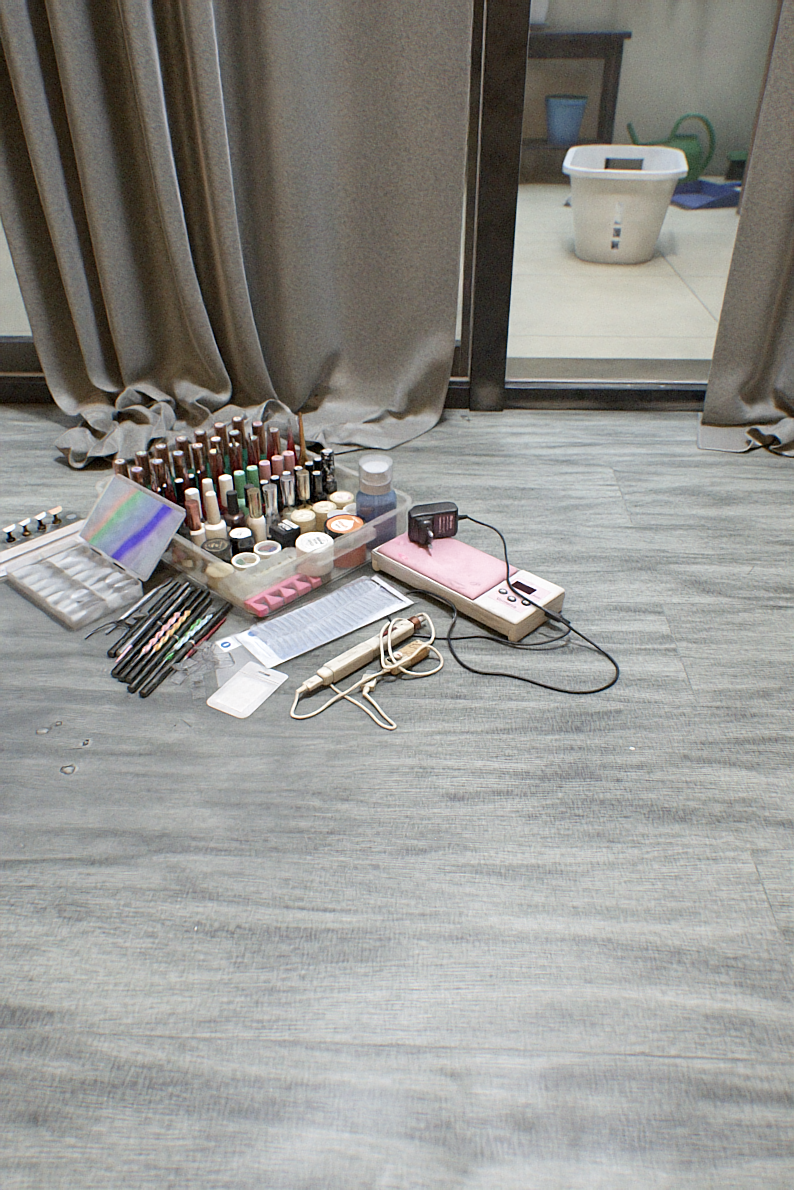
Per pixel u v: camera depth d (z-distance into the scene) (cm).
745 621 107.0
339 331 155.1
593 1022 65.6
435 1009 66.5
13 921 73.0
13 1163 57.9
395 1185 56.8
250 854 78.5
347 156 139.1
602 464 142.4
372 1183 56.9
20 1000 67.3
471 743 89.9
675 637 104.4
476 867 77.3
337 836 80.2
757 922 72.6
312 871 77.0
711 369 148.5
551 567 117.2
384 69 130.1
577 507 130.6
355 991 67.8
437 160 134.6
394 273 145.8
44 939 71.6
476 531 125.0
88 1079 62.4
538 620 105.3
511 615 102.7
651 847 79.0
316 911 73.6
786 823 81.2
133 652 101.1
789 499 132.4
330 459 124.0
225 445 133.6
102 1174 57.4
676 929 72.1
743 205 135.0
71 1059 63.5
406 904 74.2
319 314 149.8
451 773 86.5
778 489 135.0
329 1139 59.1
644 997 67.3
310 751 89.1
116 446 143.7
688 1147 58.5
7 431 154.1
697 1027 65.3
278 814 82.3
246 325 147.0
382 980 68.5
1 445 149.3
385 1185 56.8
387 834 80.3
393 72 129.9
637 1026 65.4
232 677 98.5
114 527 116.9
